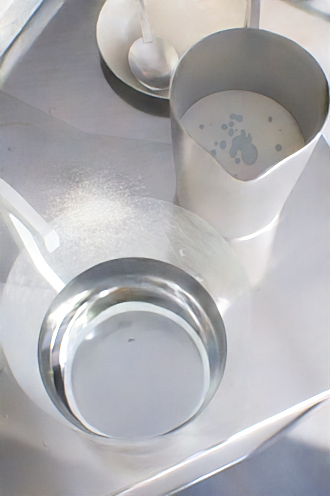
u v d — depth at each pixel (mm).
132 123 531
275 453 1268
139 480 431
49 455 434
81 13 571
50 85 542
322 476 1256
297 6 1680
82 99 538
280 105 466
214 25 567
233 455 867
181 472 671
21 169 512
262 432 679
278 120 463
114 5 561
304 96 438
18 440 437
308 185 517
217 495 1236
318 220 506
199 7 573
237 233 486
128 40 557
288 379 459
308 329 473
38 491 425
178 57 539
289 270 489
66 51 555
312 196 513
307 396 455
